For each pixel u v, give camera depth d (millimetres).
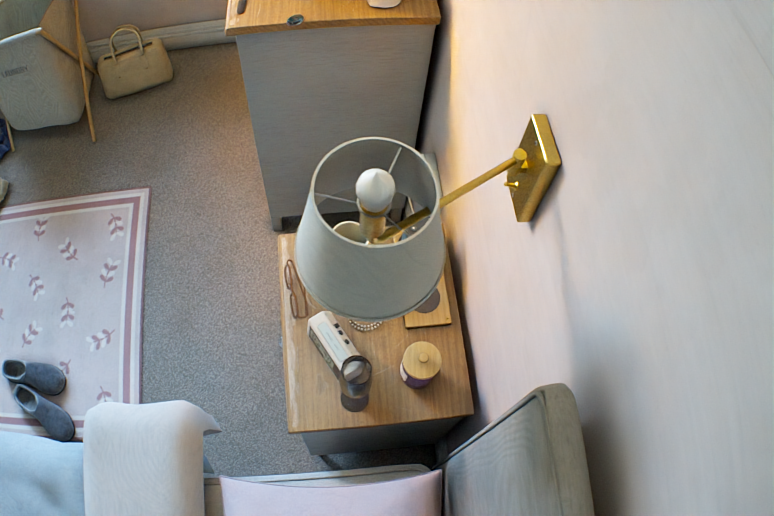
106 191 1996
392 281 605
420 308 1256
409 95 1433
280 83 1336
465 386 1204
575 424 603
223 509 1063
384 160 656
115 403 1136
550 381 795
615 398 597
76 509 1018
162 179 2035
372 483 1119
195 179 2042
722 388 399
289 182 1723
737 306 379
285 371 1197
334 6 1176
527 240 856
